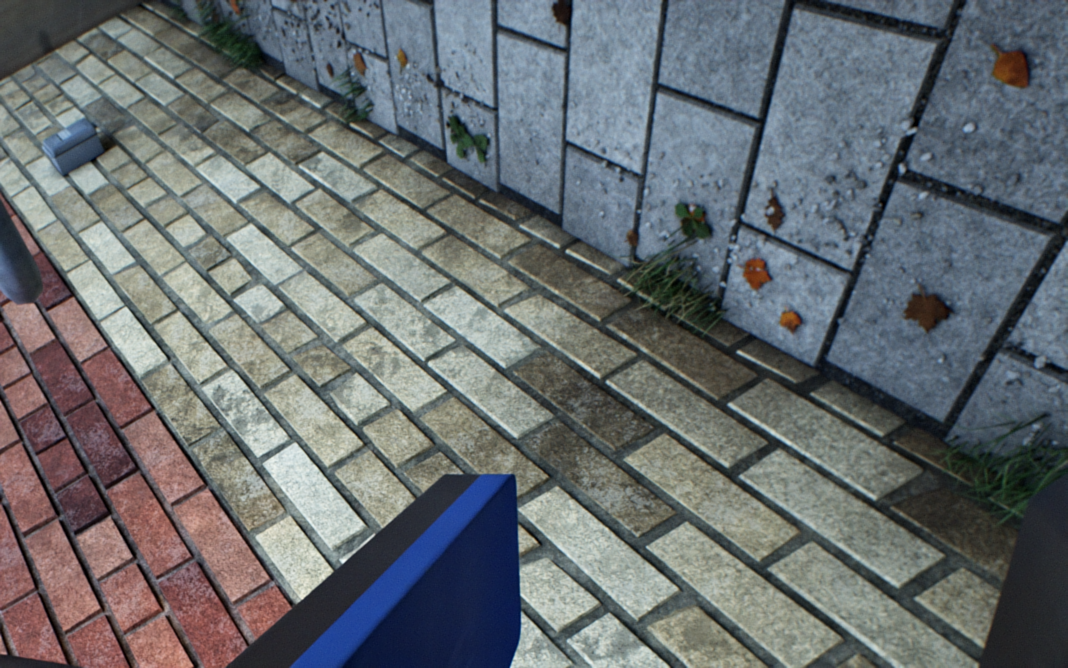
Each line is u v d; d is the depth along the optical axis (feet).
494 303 4.042
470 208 4.518
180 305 4.848
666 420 3.339
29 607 3.811
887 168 2.584
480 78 4.104
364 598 0.181
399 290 4.328
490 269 4.188
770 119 2.841
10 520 4.232
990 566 2.650
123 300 5.060
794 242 3.022
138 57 7.152
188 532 3.788
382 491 3.574
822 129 2.699
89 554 3.895
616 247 3.881
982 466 2.840
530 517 3.276
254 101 6.034
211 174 5.582
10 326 5.298
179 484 3.978
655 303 3.673
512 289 4.055
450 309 4.104
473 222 4.441
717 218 3.269
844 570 2.784
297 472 3.793
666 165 3.355
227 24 6.550
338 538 3.499
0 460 4.504
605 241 3.928
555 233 4.193
